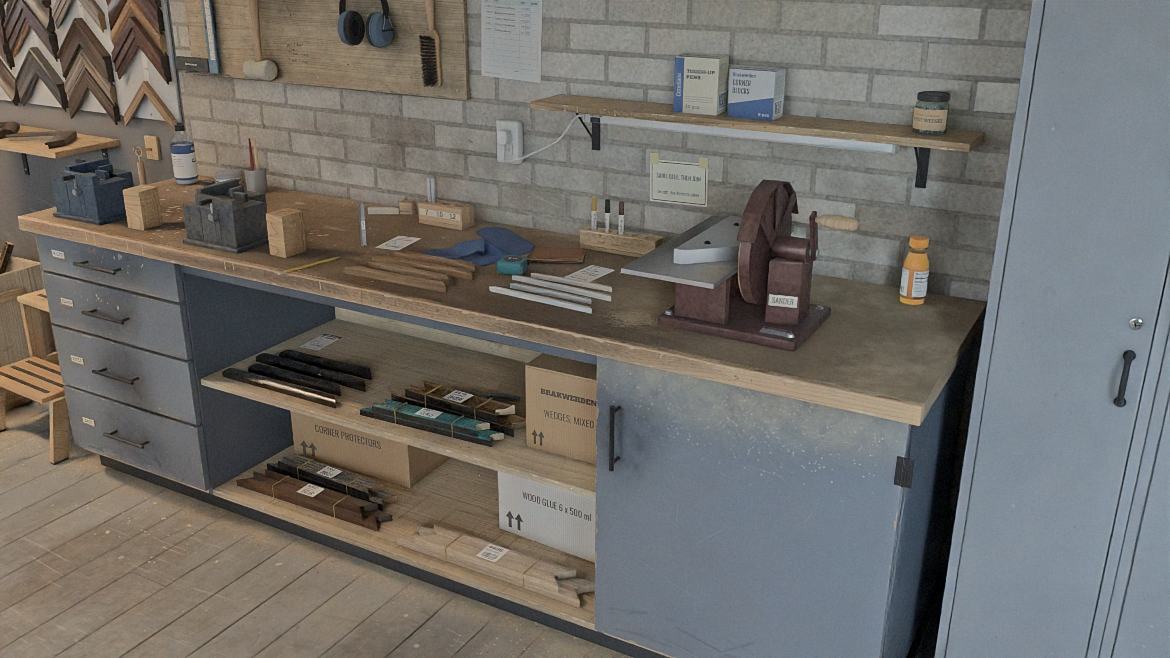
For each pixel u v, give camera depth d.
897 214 2.456
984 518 2.103
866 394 1.935
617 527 2.358
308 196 3.307
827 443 2.034
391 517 2.941
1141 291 1.832
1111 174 1.799
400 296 2.433
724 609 2.281
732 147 2.607
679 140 2.672
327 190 3.325
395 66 3.021
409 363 3.094
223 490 3.101
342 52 3.101
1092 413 1.937
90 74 3.670
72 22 3.605
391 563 2.902
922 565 2.391
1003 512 2.080
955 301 2.406
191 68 3.394
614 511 2.348
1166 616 1.984
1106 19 1.732
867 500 2.030
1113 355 1.888
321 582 2.857
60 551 2.995
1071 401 1.949
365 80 3.091
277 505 3.022
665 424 2.208
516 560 2.692
